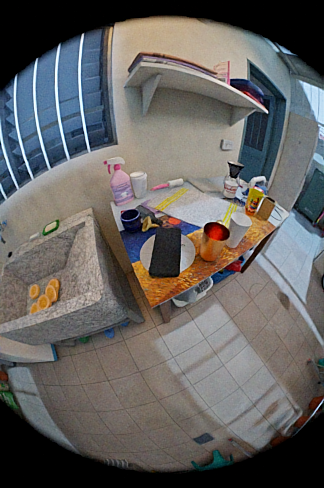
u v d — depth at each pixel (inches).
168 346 32.77
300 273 45.48
